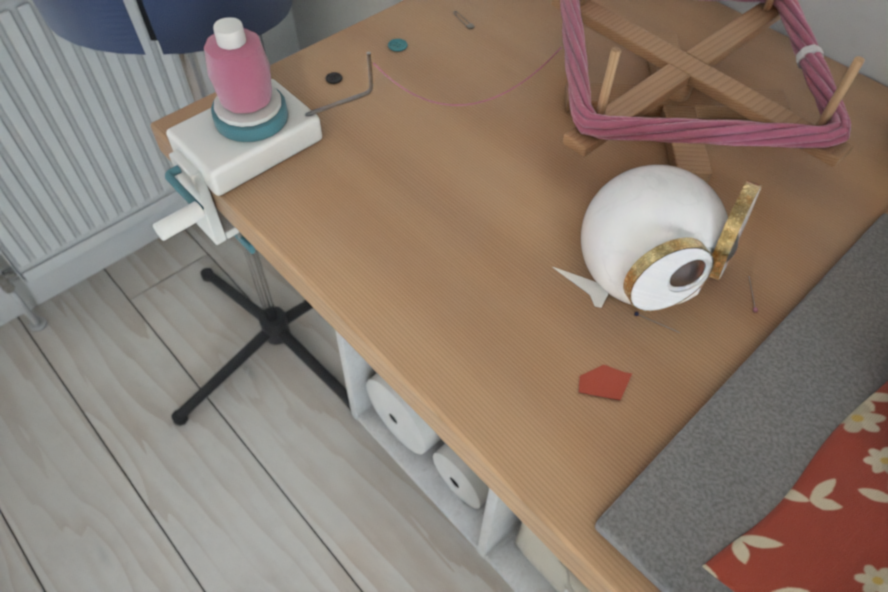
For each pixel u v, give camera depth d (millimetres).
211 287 1696
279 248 597
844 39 748
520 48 768
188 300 1672
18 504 1380
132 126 1449
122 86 1372
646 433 502
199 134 635
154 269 1726
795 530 449
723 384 526
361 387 1322
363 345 553
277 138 635
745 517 454
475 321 556
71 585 1294
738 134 589
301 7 1603
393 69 743
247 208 623
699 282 525
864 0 713
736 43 691
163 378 1548
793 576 433
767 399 505
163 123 687
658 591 439
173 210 1763
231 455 1446
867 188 649
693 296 554
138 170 1520
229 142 629
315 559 1327
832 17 745
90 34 848
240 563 1320
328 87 723
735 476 470
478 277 582
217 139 631
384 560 1327
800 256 600
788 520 453
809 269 592
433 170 655
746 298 573
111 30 836
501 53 762
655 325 556
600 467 486
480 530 1264
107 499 1388
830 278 570
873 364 523
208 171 608
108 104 1376
